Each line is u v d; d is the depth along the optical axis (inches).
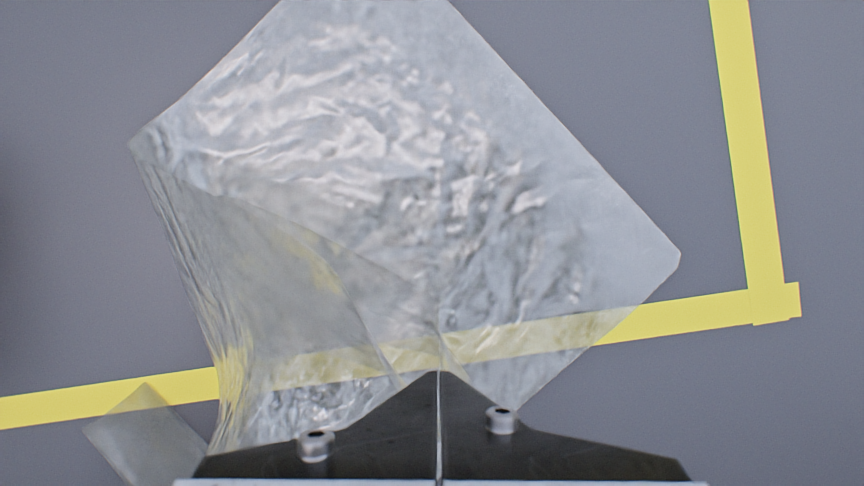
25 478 14.19
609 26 12.29
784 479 13.21
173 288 13.44
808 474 13.17
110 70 12.94
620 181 12.64
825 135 12.32
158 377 13.70
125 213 13.30
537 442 3.44
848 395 12.92
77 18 12.85
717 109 12.37
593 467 3.11
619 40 12.31
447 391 4.60
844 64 12.14
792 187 12.47
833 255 12.59
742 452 13.19
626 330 13.00
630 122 12.49
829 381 12.91
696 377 13.05
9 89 13.11
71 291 13.58
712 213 12.62
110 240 13.39
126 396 13.80
